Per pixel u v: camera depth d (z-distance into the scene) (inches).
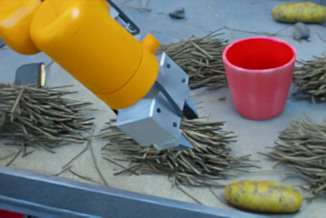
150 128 37.36
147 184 46.90
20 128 51.06
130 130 37.81
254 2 65.29
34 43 34.71
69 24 33.58
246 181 44.38
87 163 48.93
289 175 46.72
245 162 47.18
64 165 48.60
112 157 49.27
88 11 34.00
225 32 61.40
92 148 49.89
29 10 36.47
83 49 34.23
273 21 62.41
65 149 50.25
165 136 37.70
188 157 46.99
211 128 48.36
